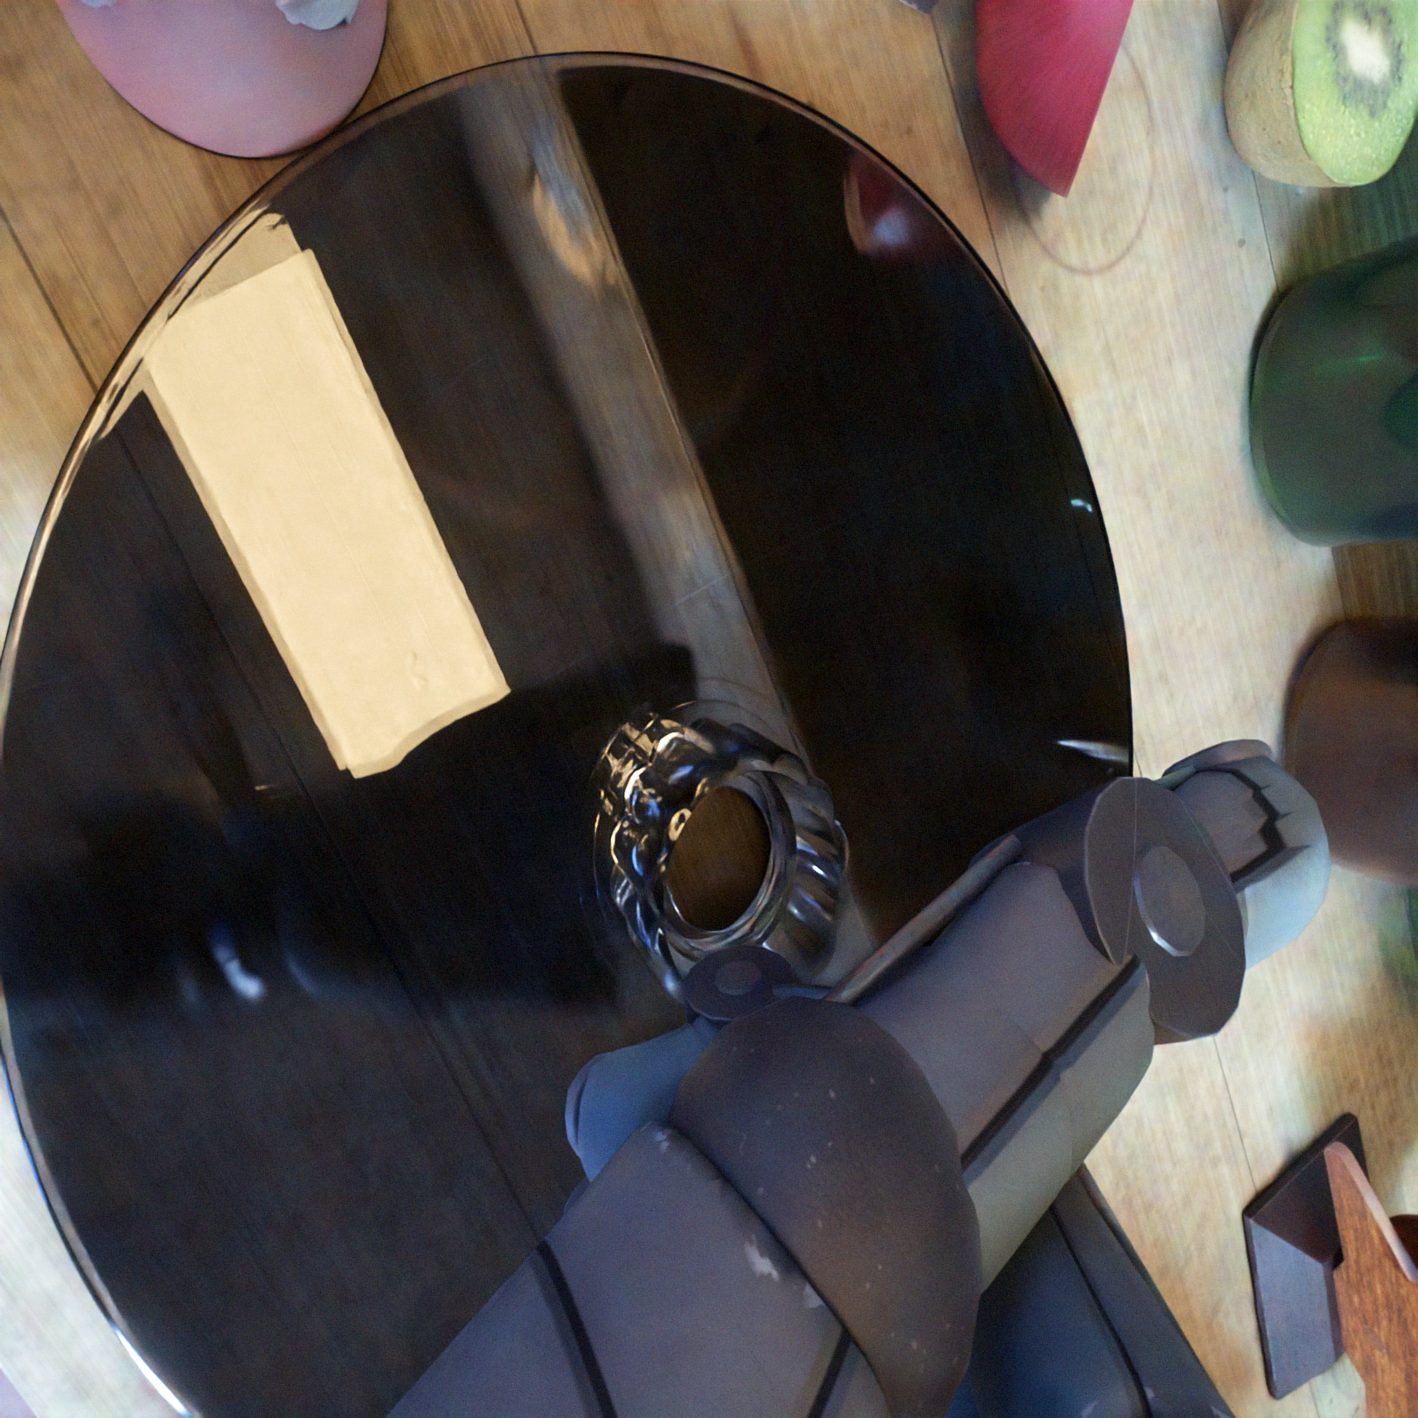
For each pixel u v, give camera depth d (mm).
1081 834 71
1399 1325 258
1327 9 206
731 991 108
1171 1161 269
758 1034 59
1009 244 219
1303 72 208
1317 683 279
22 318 144
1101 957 68
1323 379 269
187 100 142
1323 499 273
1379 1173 313
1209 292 247
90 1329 159
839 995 67
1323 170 217
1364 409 277
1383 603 288
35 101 143
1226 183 246
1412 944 310
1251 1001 278
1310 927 287
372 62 158
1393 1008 308
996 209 217
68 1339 158
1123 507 241
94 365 148
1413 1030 314
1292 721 275
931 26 206
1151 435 243
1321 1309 279
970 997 65
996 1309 67
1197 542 253
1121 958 67
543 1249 53
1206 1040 271
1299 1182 286
